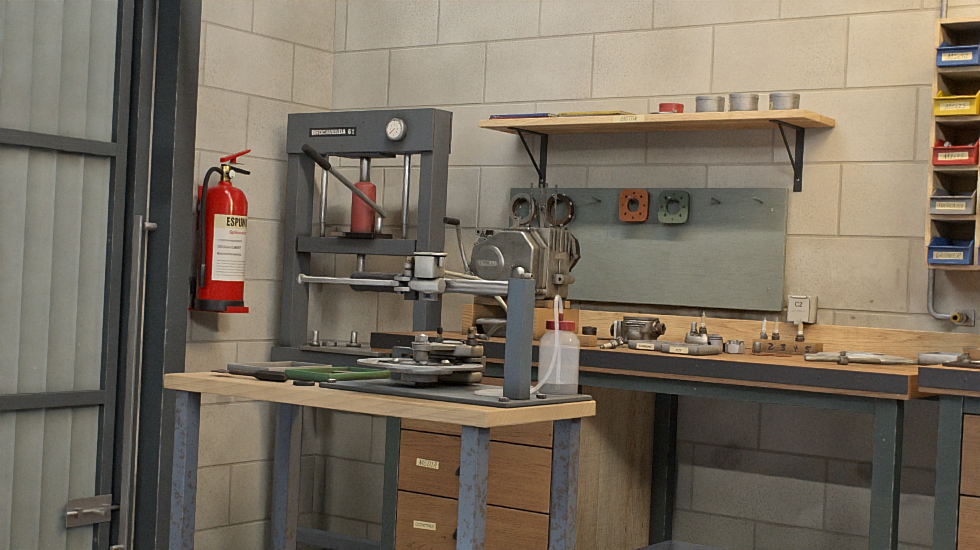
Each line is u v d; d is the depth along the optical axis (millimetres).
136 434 4111
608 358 3356
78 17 3948
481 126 4128
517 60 4324
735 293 3844
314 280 2139
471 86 4424
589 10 4177
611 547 3761
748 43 3874
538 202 4229
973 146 3394
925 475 3557
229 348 4412
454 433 3671
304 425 4717
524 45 4311
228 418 4420
